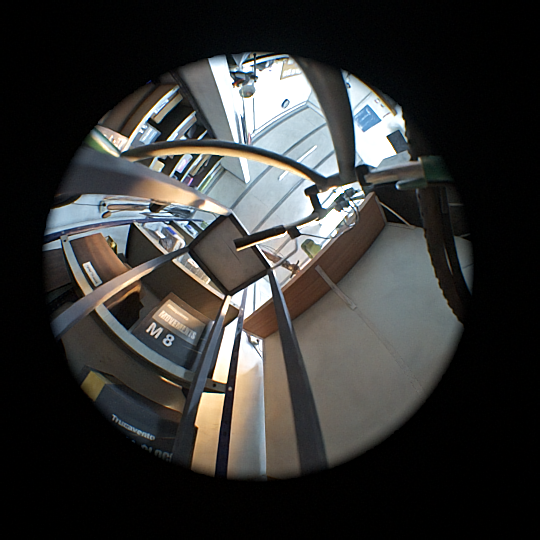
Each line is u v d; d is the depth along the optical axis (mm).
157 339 217
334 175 187
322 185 225
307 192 291
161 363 166
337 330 362
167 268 522
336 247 446
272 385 372
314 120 1040
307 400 69
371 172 93
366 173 101
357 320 315
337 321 390
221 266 507
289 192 1842
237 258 493
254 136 1341
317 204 296
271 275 414
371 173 94
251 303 1427
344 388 174
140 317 410
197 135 538
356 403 105
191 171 875
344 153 97
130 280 166
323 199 1844
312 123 1092
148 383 202
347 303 399
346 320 357
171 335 262
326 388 217
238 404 373
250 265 506
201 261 486
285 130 1253
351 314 354
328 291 540
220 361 579
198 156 766
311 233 2131
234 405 357
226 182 1746
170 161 622
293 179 1720
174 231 688
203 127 502
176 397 237
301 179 1709
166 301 334
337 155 113
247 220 2046
